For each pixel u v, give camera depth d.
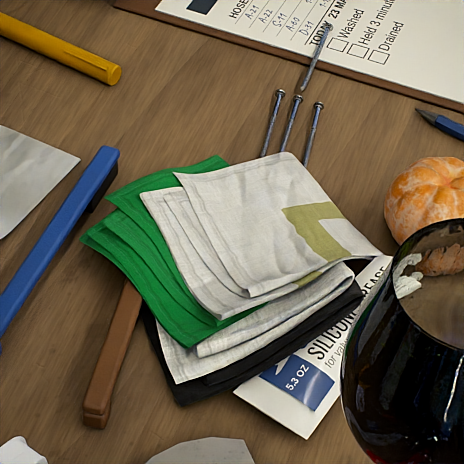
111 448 0.763
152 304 0.815
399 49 1.019
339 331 0.796
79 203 0.867
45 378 0.795
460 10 1.057
